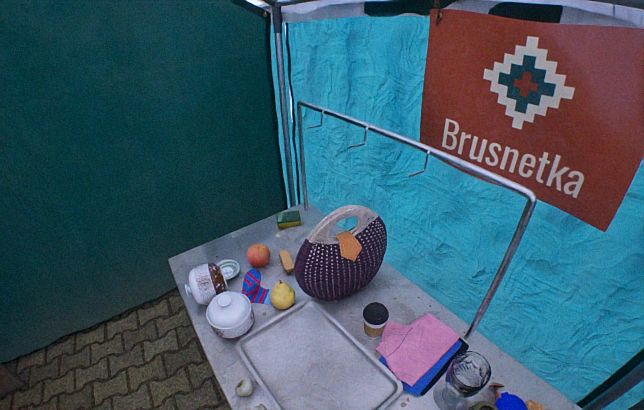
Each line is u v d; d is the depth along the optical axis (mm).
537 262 814
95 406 1115
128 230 1459
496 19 603
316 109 920
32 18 791
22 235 1086
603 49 447
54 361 1276
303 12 1279
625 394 619
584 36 463
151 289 1680
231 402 590
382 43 1027
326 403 593
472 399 578
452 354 665
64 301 1336
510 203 846
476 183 928
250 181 1846
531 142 667
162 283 1730
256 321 791
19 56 822
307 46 1398
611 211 533
